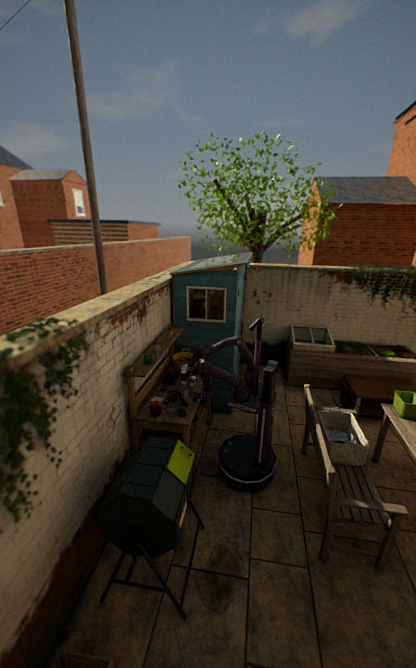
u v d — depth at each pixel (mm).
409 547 2382
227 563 2240
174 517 1690
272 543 2391
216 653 1763
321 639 1833
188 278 3465
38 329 1520
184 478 1927
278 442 3536
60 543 1759
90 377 1960
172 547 1747
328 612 1964
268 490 2879
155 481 1769
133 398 2480
